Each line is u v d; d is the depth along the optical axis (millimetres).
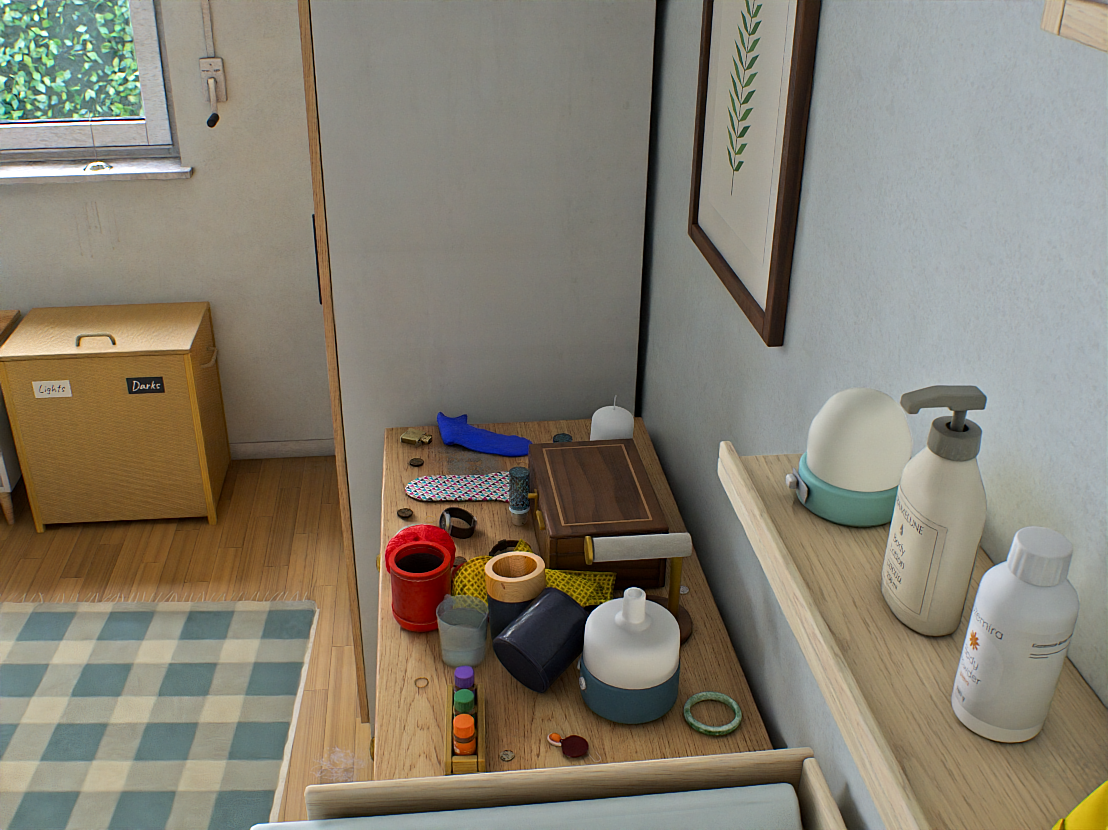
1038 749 648
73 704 2574
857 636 741
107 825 2259
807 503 873
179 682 2652
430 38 1783
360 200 1896
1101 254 670
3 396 3135
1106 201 662
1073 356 706
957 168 851
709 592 1601
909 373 956
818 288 1171
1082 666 708
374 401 2079
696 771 1152
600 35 1813
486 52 1804
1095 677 694
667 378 1937
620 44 1823
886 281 995
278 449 3604
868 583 794
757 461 947
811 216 1182
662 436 2000
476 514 1774
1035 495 759
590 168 1917
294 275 3346
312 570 3076
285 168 3191
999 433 806
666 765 1148
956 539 700
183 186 3180
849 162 1068
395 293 1983
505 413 2123
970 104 824
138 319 3167
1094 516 690
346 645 2795
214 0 2954
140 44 3075
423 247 1949
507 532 1730
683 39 1709
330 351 2022
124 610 2894
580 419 2066
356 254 1940
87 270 3261
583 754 1306
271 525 3270
